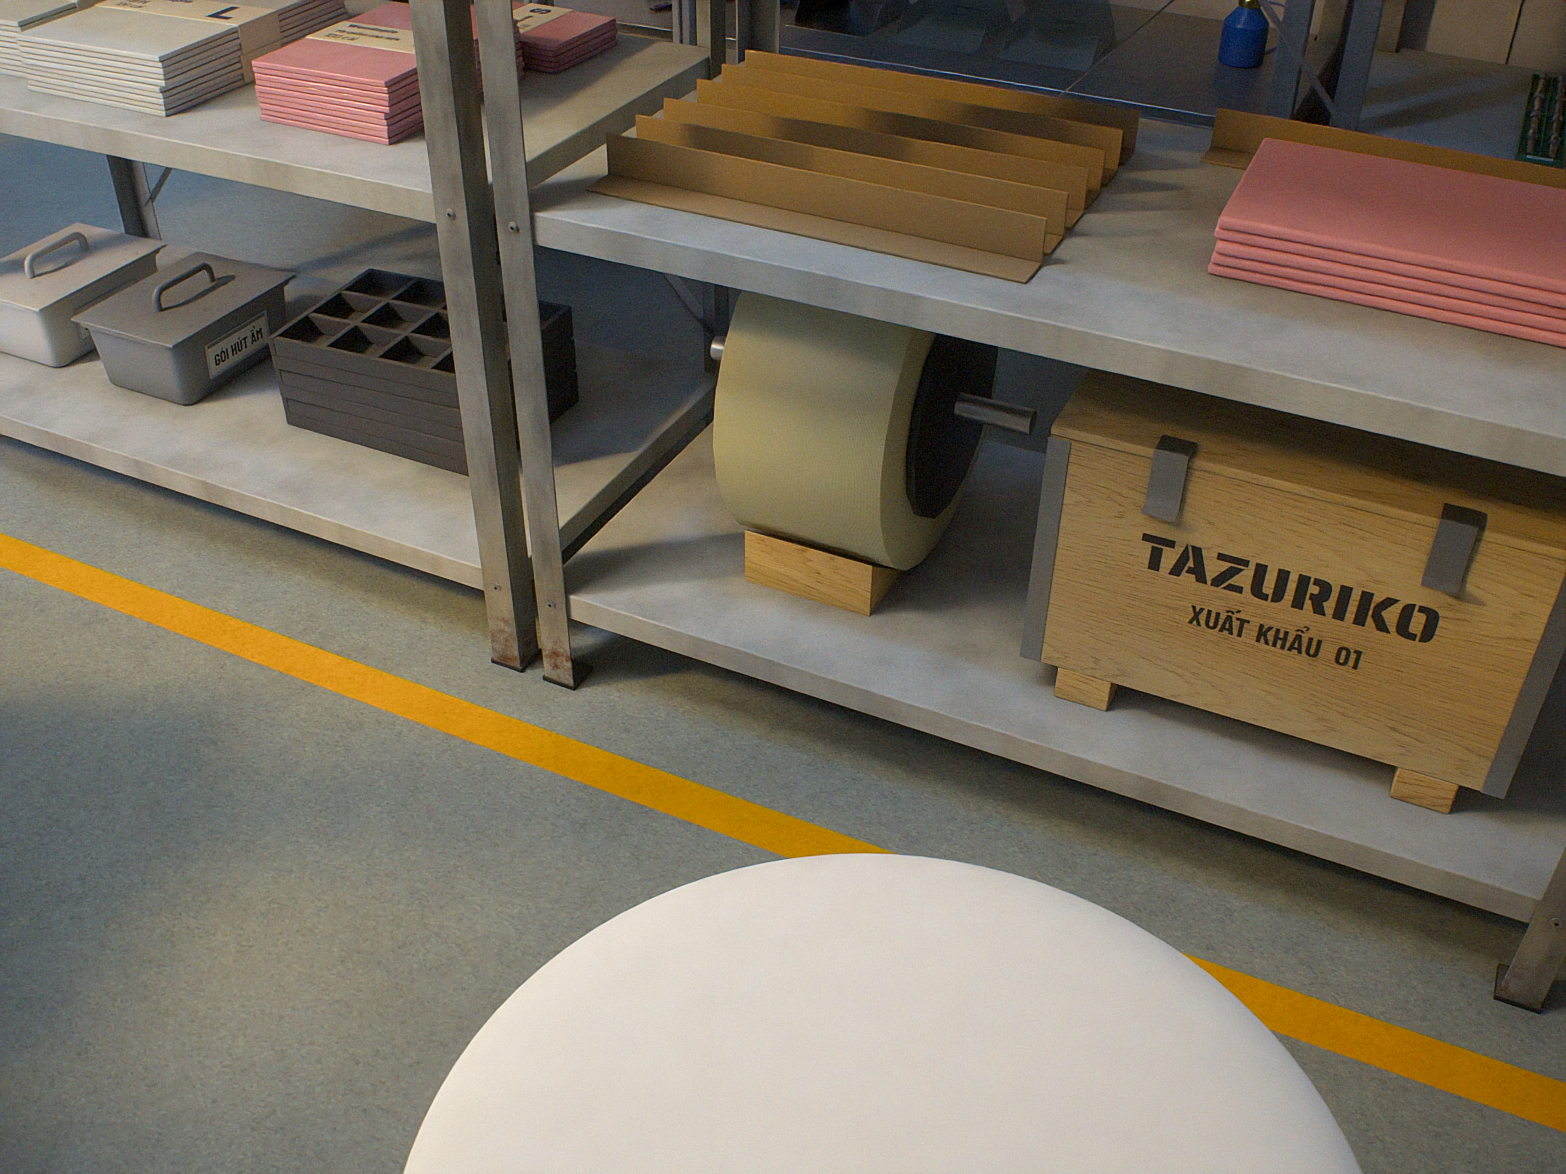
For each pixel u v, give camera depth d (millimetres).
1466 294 1092
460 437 1646
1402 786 1261
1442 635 1169
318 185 1348
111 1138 1131
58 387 1830
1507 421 994
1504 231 1128
